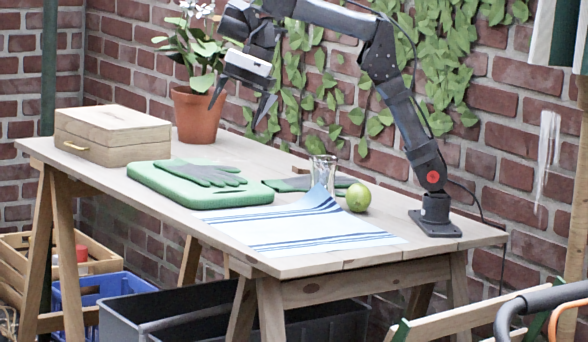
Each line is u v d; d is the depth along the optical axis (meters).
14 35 4.292
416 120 2.694
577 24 2.292
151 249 4.192
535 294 1.799
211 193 2.810
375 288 2.683
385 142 3.196
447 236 2.687
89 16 4.405
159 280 4.175
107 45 4.315
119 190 2.895
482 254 2.953
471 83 2.933
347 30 2.640
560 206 2.752
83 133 3.160
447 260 2.803
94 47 4.394
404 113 2.687
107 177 3.004
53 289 3.980
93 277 4.126
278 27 2.636
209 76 3.342
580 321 2.728
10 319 4.165
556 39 2.299
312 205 2.852
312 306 3.354
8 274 4.261
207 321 3.291
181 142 3.425
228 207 2.803
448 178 2.773
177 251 4.059
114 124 3.124
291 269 2.422
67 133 3.220
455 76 2.965
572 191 2.718
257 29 2.600
